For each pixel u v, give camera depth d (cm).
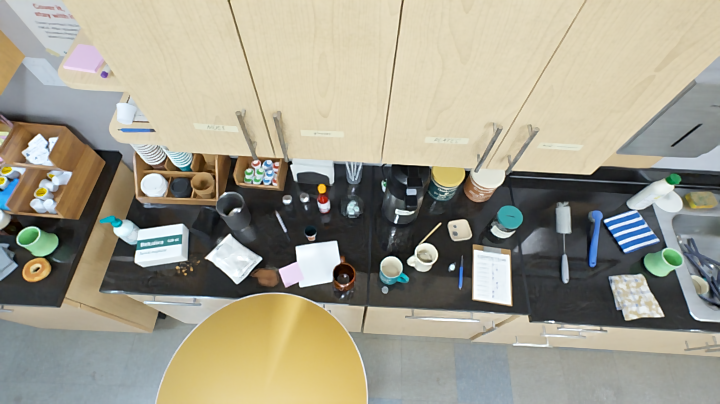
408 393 212.1
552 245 157.0
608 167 163.4
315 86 84.4
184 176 161.9
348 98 87.2
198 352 116.1
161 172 159.5
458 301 145.4
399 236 156.9
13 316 180.1
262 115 94.4
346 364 115.7
